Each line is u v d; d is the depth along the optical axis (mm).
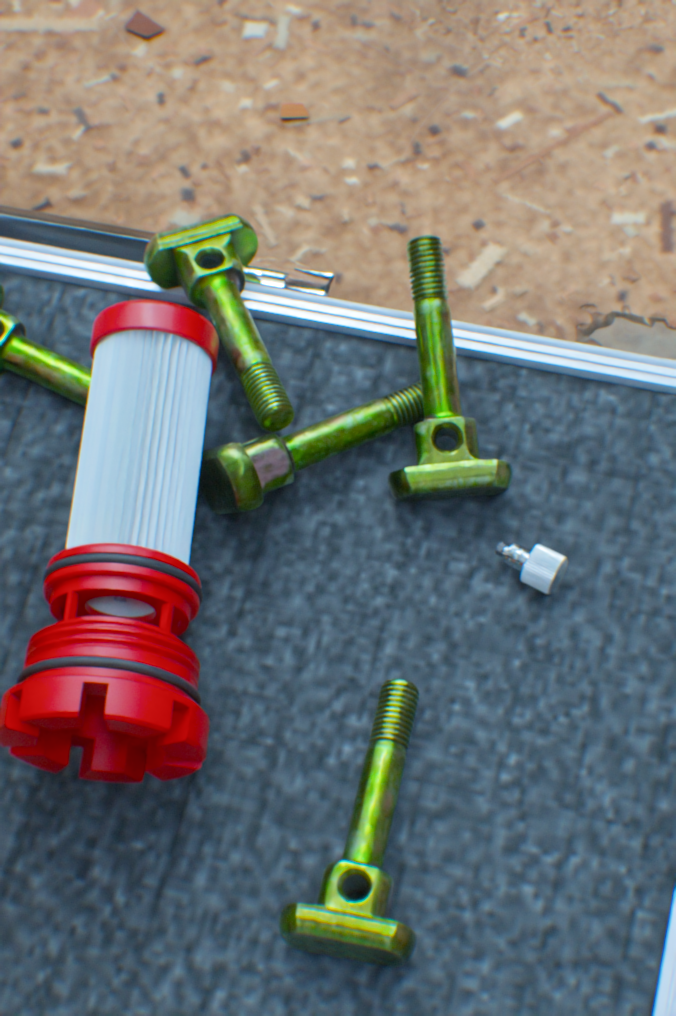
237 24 653
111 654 447
